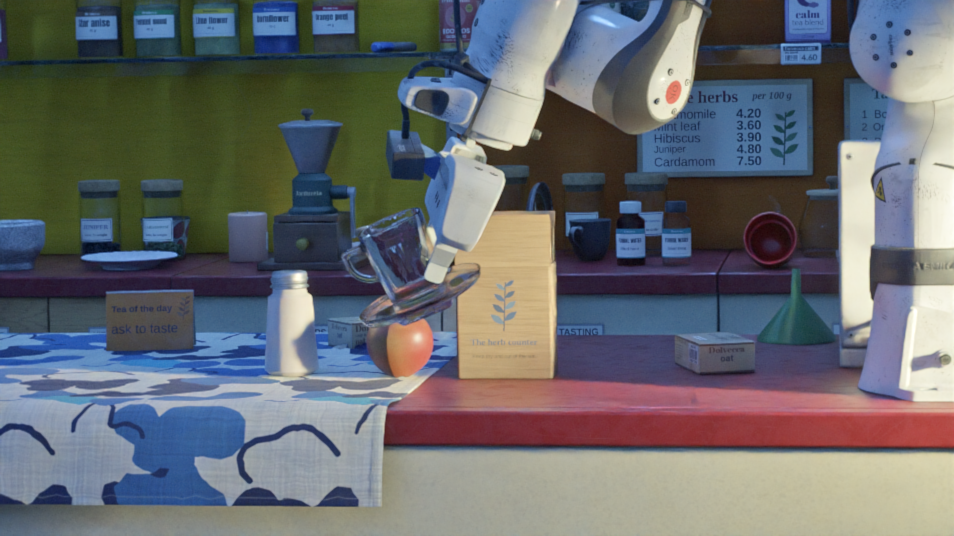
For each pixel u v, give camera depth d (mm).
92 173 4343
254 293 3854
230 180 4303
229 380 2435
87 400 2278
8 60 4348
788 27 3941
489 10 2182
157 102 4311
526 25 2168
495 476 2206
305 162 3940
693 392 2288
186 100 4302
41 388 2404
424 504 2219
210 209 4314
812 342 2641
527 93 2188
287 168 4284
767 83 4128
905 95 2173
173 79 4302
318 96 4263
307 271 3910
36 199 4364
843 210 2426
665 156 4167
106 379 2462
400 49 4110
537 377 2406
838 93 4117
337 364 2545
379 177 4259
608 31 2209
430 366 2512
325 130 3922
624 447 2185
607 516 2193
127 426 2240
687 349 2450
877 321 2266
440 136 4235
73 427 2248
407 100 2186
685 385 2338
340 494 2195
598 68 2198
